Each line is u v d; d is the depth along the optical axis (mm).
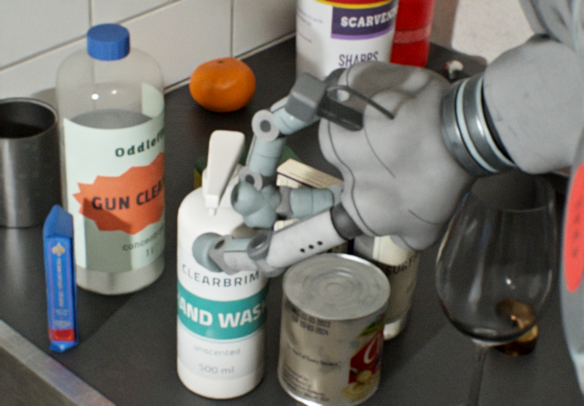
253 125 850
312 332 952
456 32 1504
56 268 987
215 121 1342
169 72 1386
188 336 969
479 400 1004
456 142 747
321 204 875
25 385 1023
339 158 763
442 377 1025
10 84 1223
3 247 1142
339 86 713
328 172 1270
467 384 1019
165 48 1366
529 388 1019
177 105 1366
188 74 1411
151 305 1083
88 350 1032
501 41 1464
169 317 1071
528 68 711
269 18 1477
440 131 755
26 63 1227
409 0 1394
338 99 804
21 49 1215
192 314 954
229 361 970
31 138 1119
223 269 842
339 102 744
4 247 1142
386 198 760
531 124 719
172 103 1369
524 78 713
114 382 1002
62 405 994
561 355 1054
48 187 1160
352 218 770
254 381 997
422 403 998
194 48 1401
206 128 1329
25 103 1177
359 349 961
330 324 943
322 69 1321
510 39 1455
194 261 926
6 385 1045
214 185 848
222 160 874
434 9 1514
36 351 1025
